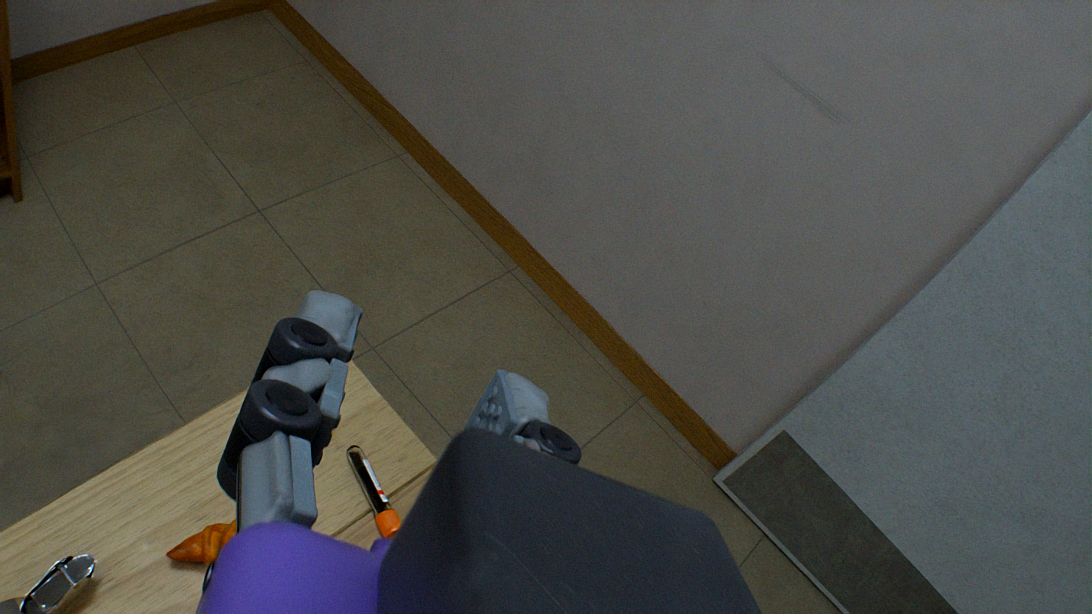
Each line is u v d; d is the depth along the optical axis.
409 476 0.629
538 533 0.065
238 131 1.963
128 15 1.908
